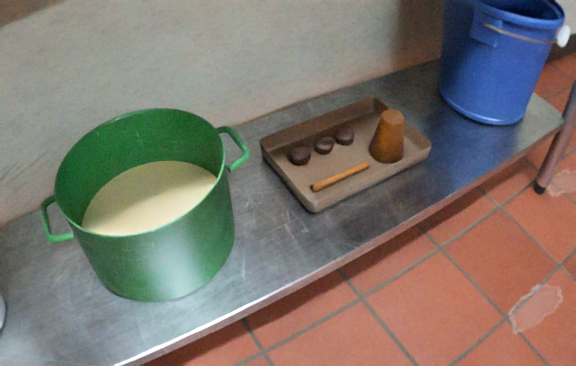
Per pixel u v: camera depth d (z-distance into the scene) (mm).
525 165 1030
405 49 978
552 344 682
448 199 664
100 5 566
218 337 731
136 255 460
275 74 829
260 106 859
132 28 619
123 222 567
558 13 676
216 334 735
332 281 813
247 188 675
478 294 777
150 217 574
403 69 922
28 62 549
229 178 691
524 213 917
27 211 695
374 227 619
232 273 568
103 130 572
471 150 735
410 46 981
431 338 720
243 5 700
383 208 644
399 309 765
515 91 721
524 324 721
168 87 721
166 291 517
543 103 849
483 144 746
